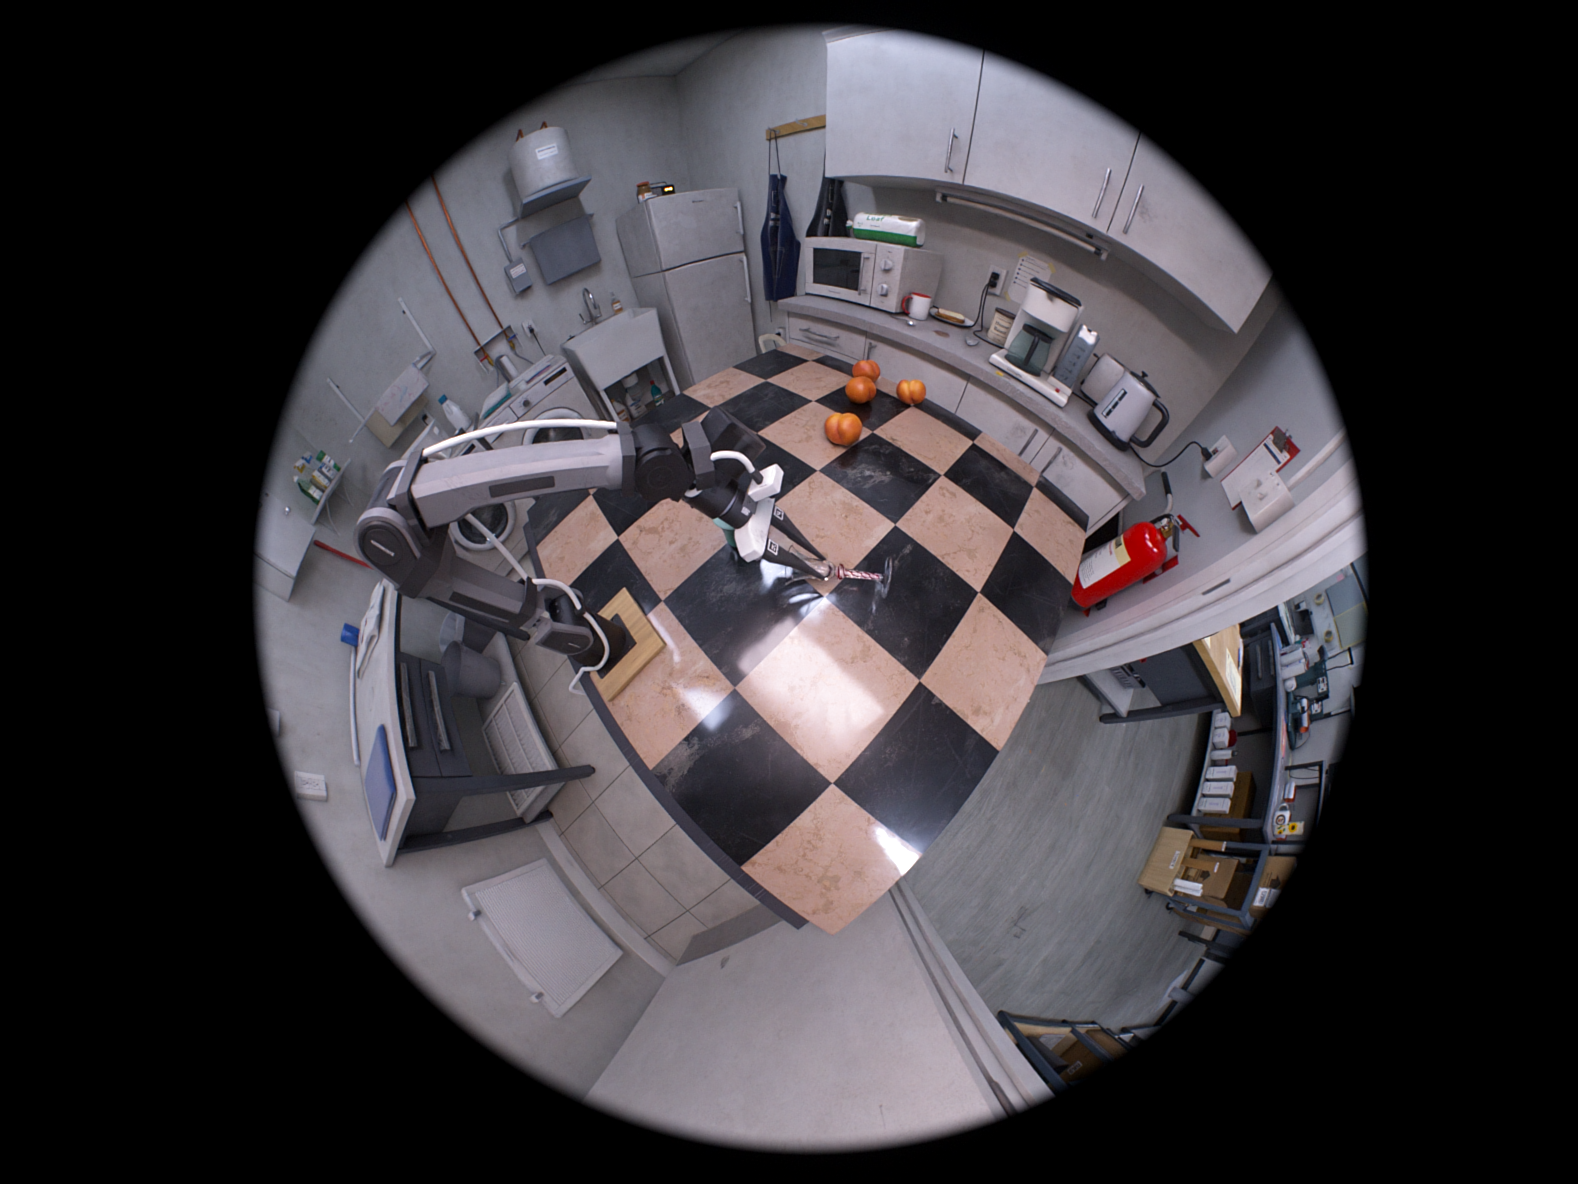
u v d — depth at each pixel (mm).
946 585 514
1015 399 610
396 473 73
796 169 534
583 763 968
